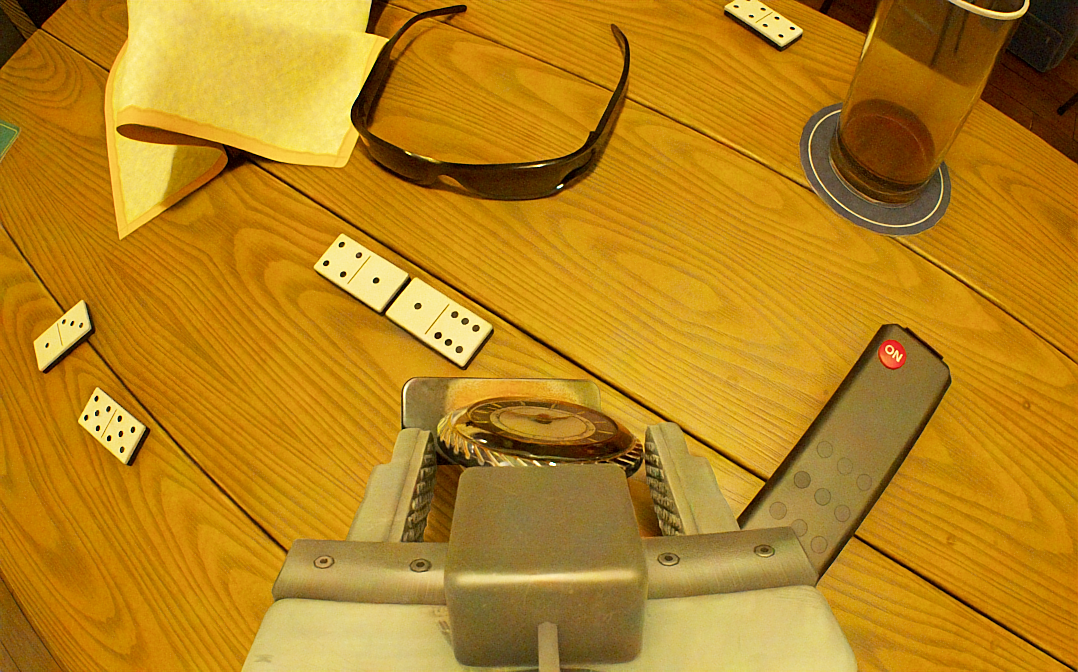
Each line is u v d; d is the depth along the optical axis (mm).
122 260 365
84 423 314
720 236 337
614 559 103
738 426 298
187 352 335
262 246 357
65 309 356
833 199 340
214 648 272
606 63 390
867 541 274
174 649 272
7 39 1289
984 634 247
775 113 367
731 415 301
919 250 326
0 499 307
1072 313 304
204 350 334
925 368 283
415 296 327
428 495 208
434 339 318
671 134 364
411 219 355
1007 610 249
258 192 373
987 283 315
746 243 334
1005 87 1625
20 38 1323
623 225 343
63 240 378
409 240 350
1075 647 234
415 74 399
